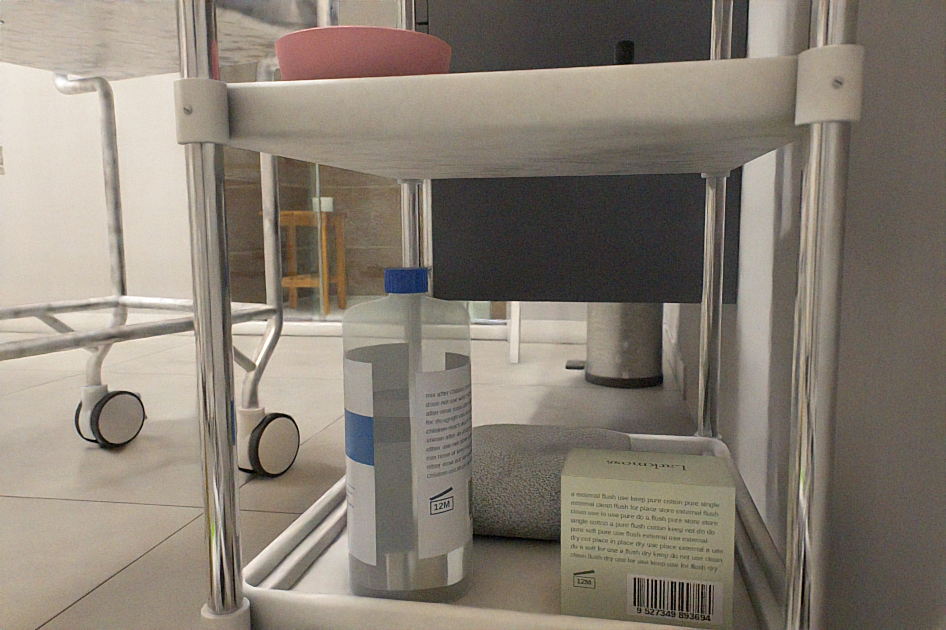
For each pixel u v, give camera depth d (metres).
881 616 0.460
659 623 0.473
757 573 0.518
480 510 0.599
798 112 0.365
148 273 2.837
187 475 1.249
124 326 0.998
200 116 0.413
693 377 1.581
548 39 1.019
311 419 1.597
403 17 0.817
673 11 0.985
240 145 0.471
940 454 0.378
